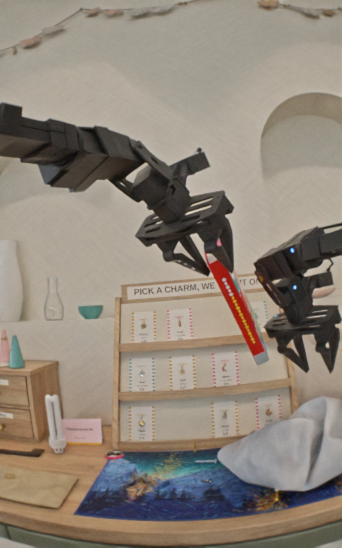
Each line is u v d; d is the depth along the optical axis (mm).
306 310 489
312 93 820
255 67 851
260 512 325
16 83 980
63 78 948
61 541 330
